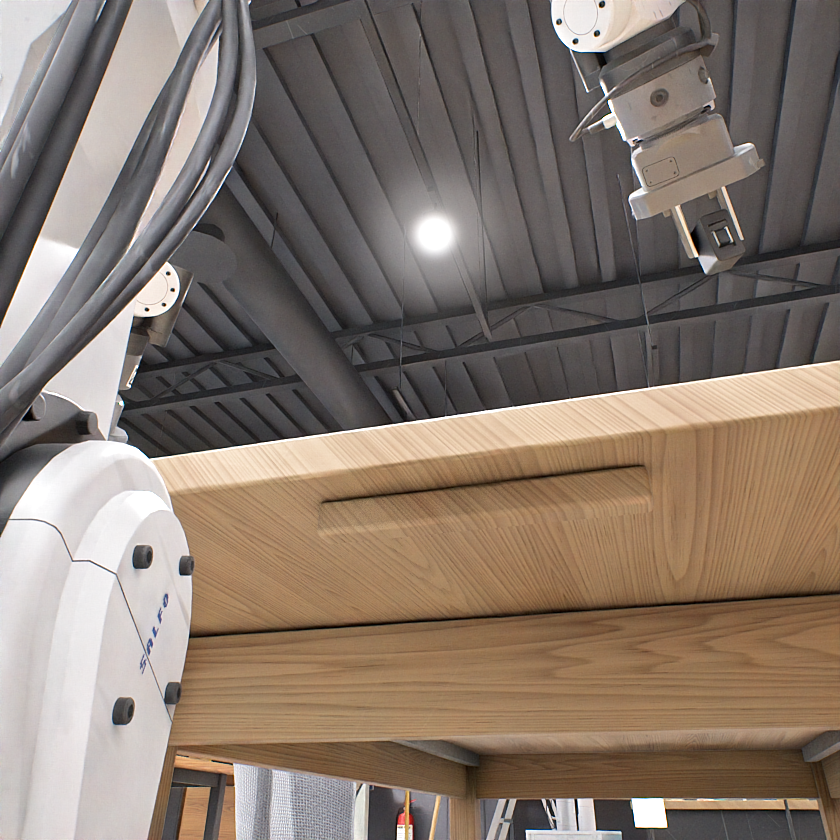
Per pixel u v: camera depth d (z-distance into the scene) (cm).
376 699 60.3
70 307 17.6
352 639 63.7
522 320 642.2
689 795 153.9
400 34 412.7
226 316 630.4
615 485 35.9
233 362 677.1
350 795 167.2
